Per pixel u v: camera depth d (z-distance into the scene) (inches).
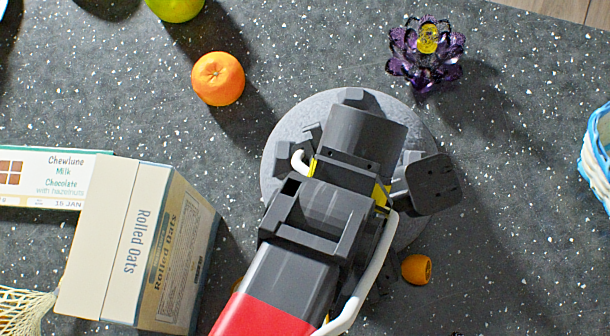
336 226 17.85
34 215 32.55
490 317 29.74
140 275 22.98
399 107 30.58
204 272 30.49
